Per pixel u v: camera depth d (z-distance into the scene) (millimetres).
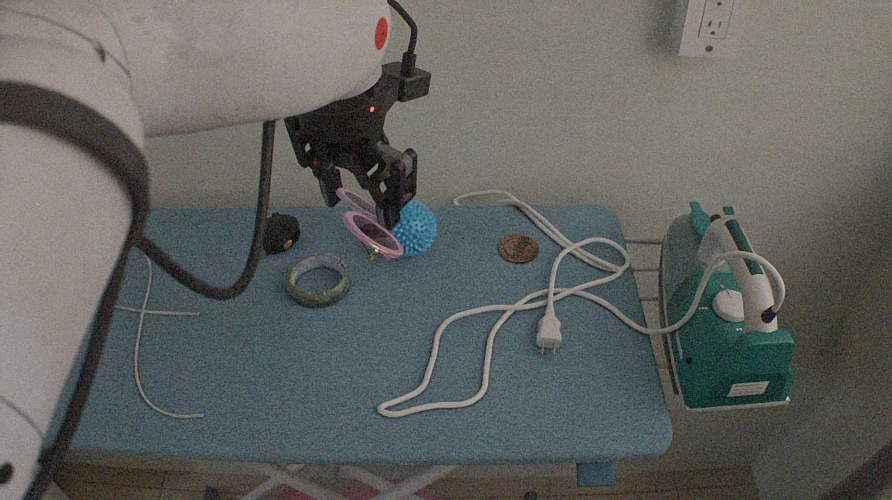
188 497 1511
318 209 927
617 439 678
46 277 192
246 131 910
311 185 976
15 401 188
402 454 667
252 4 331
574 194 994
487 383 722
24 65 184
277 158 942
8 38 193
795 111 893
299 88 366
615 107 893
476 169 961
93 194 205
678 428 1442
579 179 975
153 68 302
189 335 768
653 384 726
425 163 953
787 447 1396
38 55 189
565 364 746
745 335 629
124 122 217
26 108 177
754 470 1557
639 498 1527
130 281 828
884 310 1059
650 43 828
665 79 863
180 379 724
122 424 679
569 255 866
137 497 1502
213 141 919
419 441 677
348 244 878
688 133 921
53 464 228
